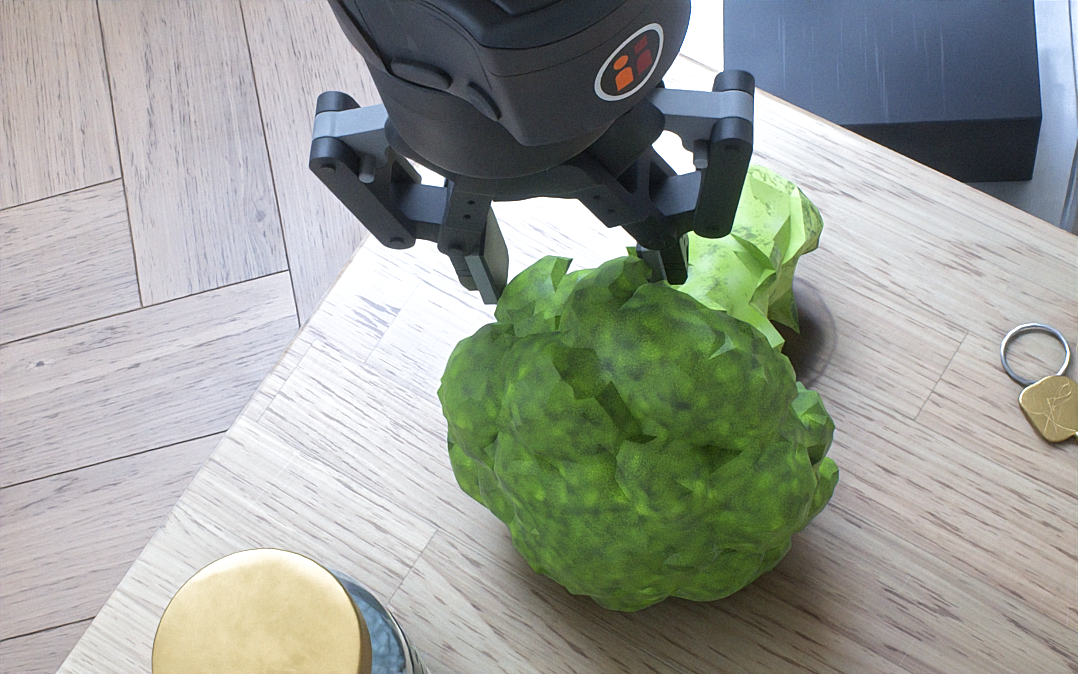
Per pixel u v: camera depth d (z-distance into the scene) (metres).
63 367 1.893
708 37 1.733
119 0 2.046
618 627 0.763
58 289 1.927
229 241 1.914
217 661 0.668
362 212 0.663
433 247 0.840
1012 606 0.739
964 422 0.769
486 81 0.513
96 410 1.870
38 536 1.830
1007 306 0.784
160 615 0.798
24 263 1.945
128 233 1.937
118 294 1.913
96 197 1.960
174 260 1.917
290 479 0.811
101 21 2.040
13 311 1.927
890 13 1.595
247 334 1.872
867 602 0.749
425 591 0.782
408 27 0.520
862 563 0.755
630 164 0.627
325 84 1.962
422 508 0.796
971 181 1.631
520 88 0.506
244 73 1.984
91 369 1.887
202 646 0.671
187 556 0.806
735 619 0.756
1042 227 0.794
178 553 0.807
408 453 0.806
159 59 2.009
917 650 0.739
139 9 2.037
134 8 2.039
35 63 2.035
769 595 0.757
